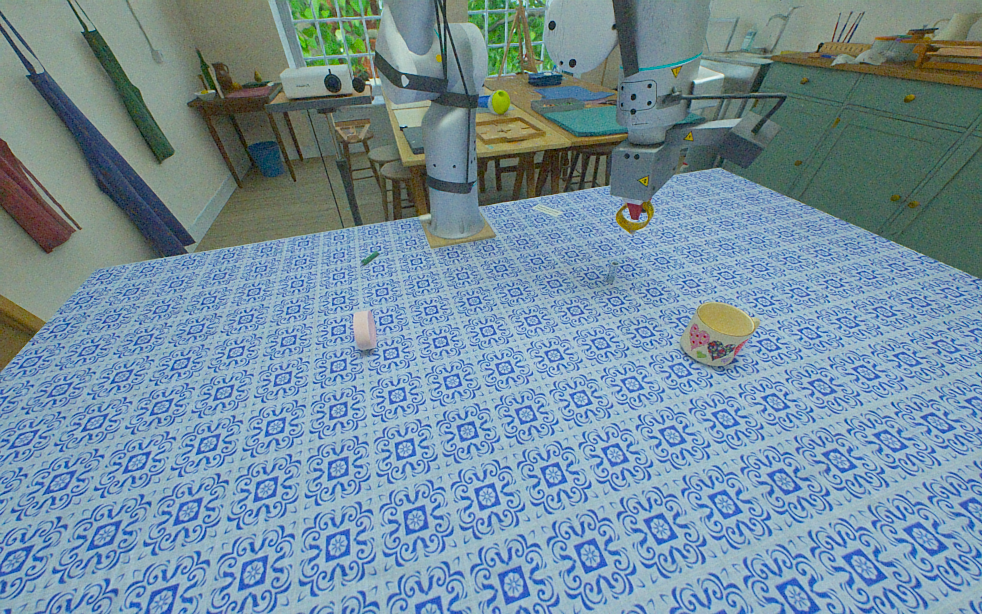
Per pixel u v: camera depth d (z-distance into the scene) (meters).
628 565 0.374
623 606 0.349
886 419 0.489
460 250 0.857
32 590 0.376
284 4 3.192
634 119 0.474
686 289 0.716
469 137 0.740
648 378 0.554
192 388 0.570
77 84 1.689
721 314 0.579
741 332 0.556
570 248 0.847
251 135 3.471
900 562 0.368
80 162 1.623
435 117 0.723
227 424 0.518
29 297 1.297
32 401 0.562
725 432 0.483
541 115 1.825
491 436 0.490
